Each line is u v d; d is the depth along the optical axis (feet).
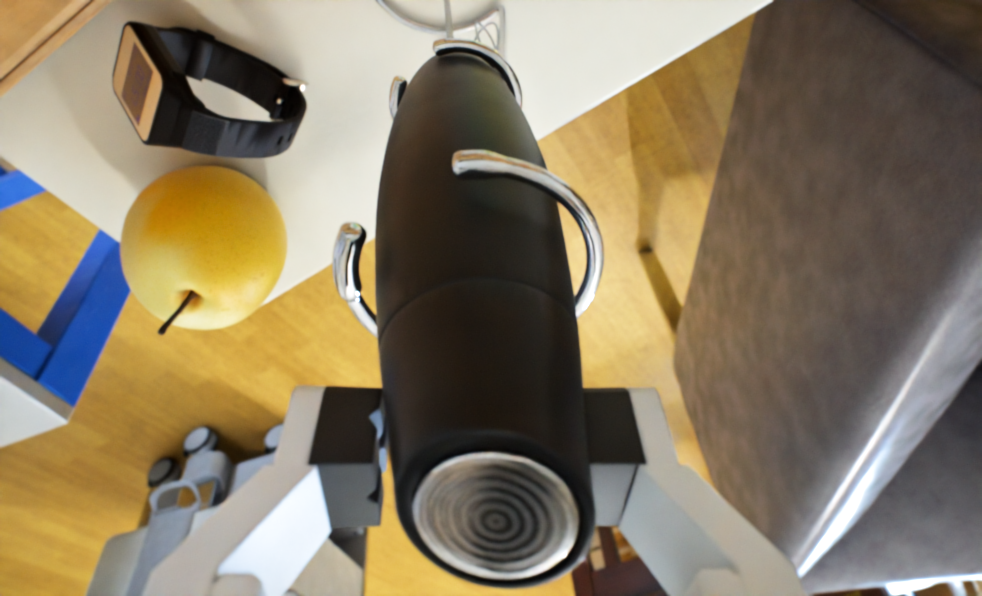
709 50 3.622
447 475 0.280
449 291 0.321
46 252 4.141
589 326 5.027
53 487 5.822
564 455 0.274
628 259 4.605
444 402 0.283
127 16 0.982
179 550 0.275
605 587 4.953
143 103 0.876
